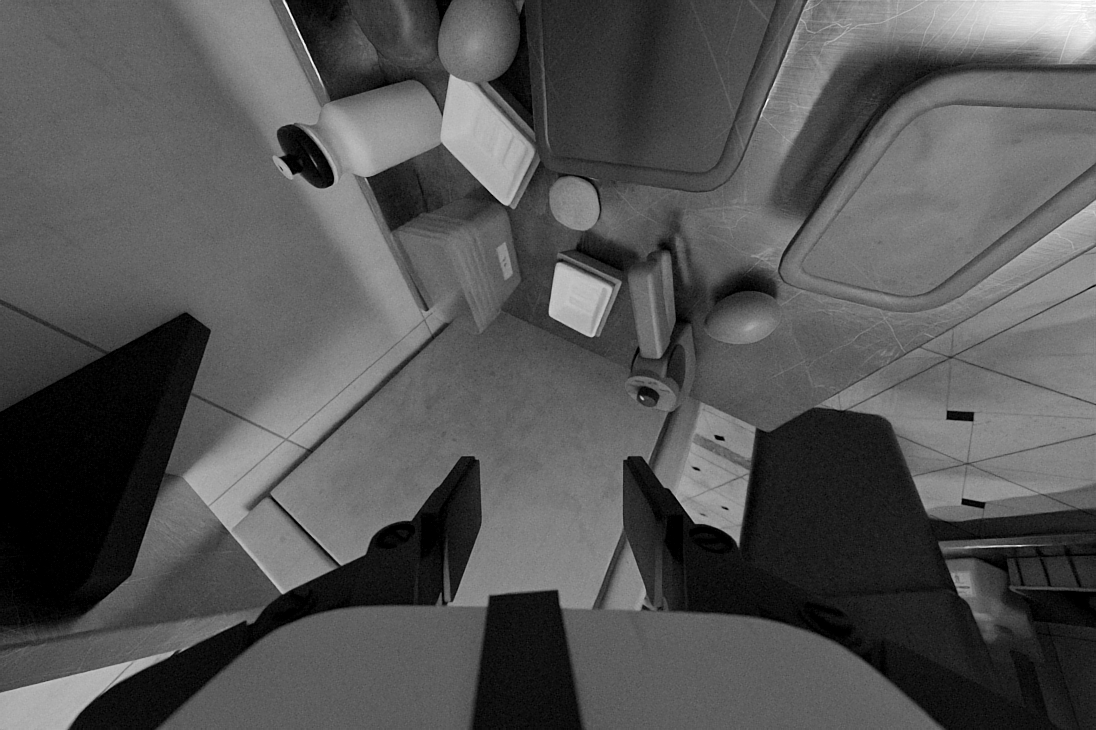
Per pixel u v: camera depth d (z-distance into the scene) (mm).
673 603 75
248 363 433
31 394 286
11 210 240
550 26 209
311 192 409
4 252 245
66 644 180
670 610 76
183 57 278
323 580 69
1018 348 889
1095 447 957
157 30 261
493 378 670
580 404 630
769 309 297
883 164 173
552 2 199
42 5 218
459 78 275
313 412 561
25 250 253
